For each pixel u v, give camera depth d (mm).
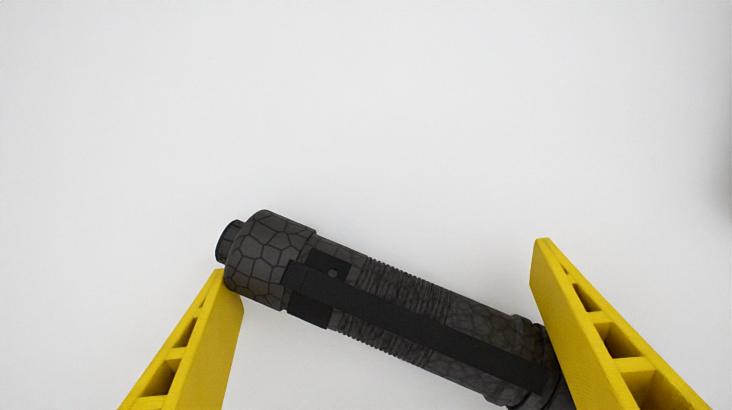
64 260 153
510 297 150
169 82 158
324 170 155
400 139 155
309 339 150
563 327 116
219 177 155
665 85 155
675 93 155
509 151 154
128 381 150
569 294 113
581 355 105
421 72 157
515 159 154
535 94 156
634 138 154
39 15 161
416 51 158
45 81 159
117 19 160
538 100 155
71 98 158
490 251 151
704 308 149
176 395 101
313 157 155
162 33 160
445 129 155
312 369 149
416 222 153
